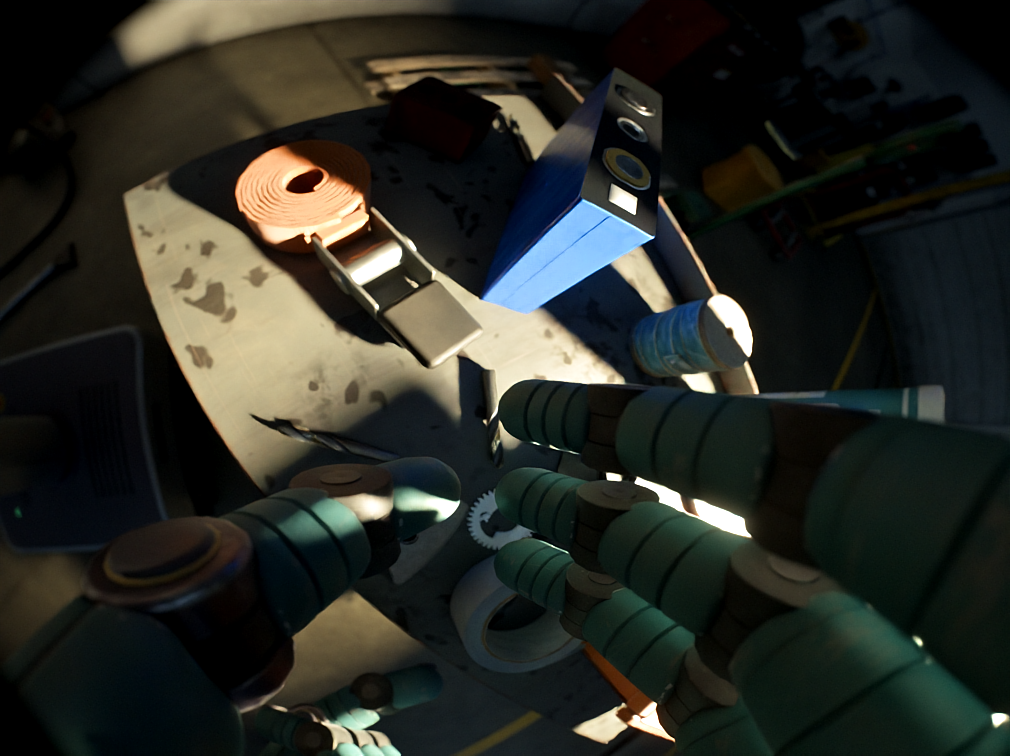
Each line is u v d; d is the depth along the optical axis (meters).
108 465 0.360
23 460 0.180
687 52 0.868
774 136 2.028
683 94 1.295
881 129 1.841
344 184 0.157
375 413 0.209
